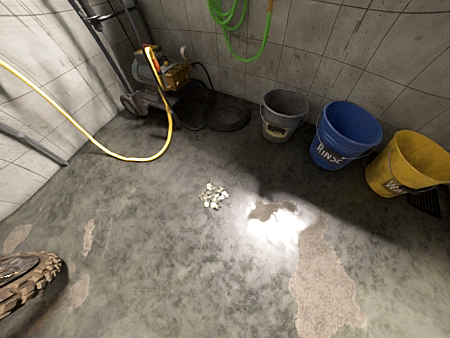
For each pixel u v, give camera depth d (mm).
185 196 737
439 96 498
